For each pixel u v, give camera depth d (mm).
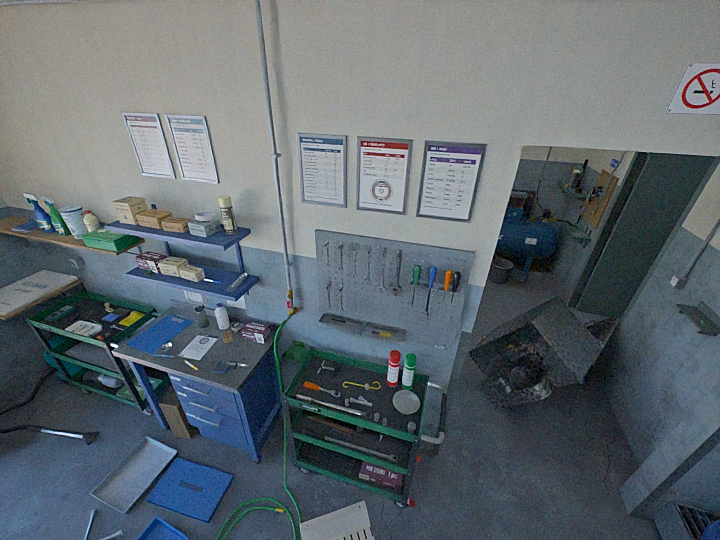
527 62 1053
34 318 2265
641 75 986
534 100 1098
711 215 1990
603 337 2530
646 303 2446
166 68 1448
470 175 1277
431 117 1220
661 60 957
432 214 1404
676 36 923
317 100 1317
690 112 992
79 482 2087
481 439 2386
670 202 2970
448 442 2361
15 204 2325
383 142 1316
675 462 1703
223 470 2166
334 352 2065
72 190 2058
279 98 1360
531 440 2385
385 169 1369
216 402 1940
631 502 1969
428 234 1461
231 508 1973
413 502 1952
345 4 1126
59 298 2746
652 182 2942
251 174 1590
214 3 1253
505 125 1160
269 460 2228
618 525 1928
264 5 1204
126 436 2362
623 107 1036
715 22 888
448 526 1910
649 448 2164
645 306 2451
